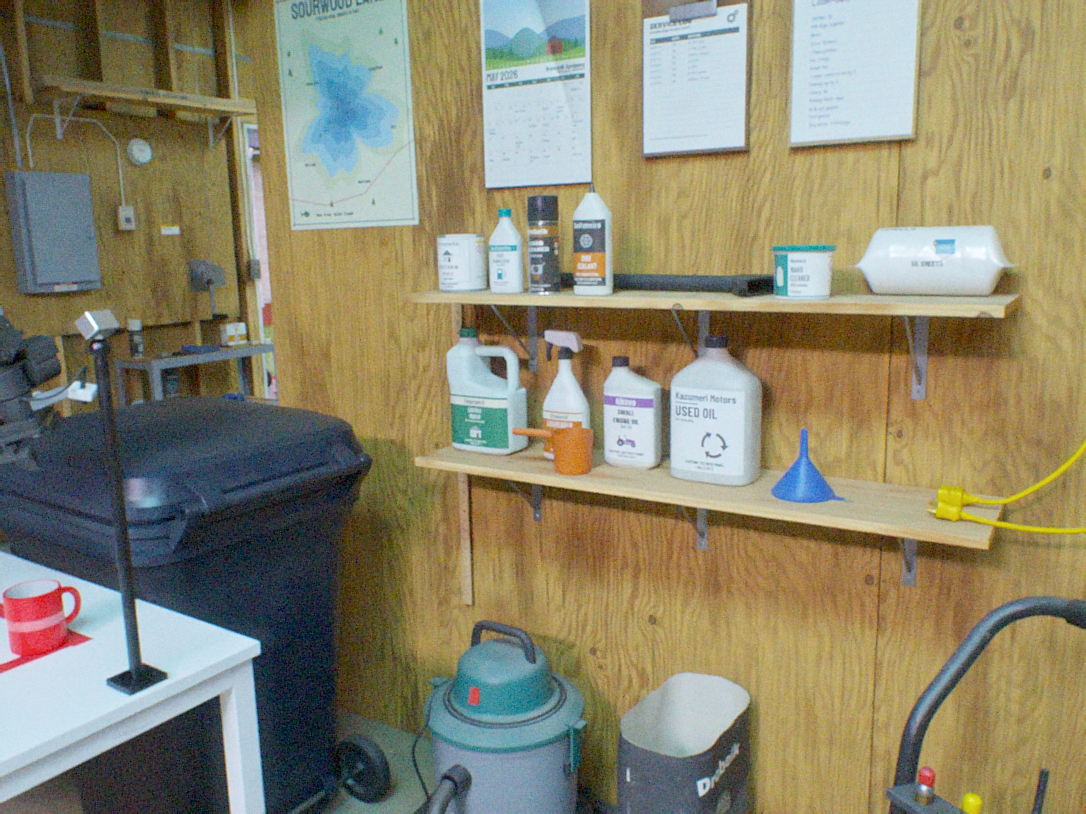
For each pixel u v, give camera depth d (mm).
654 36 1850
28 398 1494
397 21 2207
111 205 4705
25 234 4256
